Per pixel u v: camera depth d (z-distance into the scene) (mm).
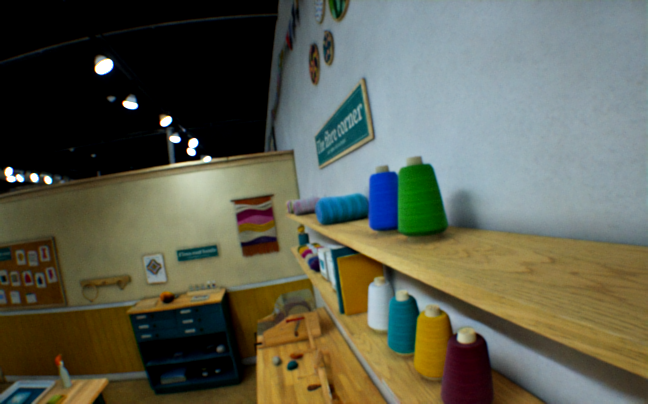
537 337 444
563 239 376
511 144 472
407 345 677
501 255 370
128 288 2814
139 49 3288
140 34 2979
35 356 2446
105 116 5188
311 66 1814
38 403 1109
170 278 2935
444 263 387
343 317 1001
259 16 3123
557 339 185
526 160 445
